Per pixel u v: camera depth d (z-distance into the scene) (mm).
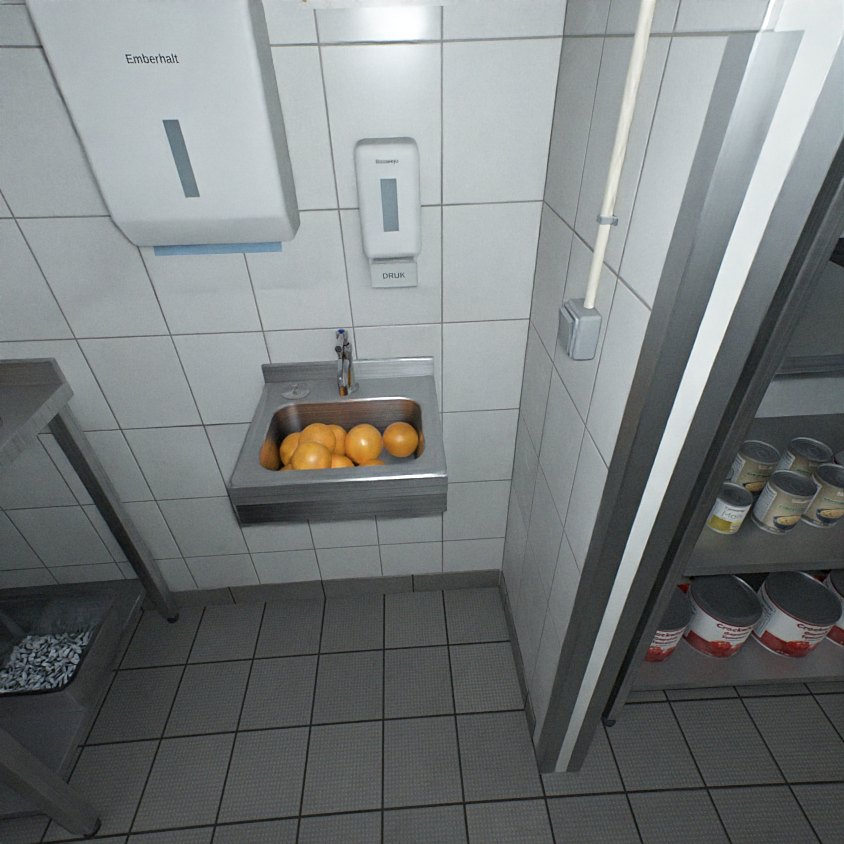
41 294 1052
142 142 786
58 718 1254
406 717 1415
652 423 633
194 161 804
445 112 897
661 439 649
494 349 1186
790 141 452
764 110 435
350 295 1087
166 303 1076
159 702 1468
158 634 1635
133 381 1184
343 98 876
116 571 1582
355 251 1032
